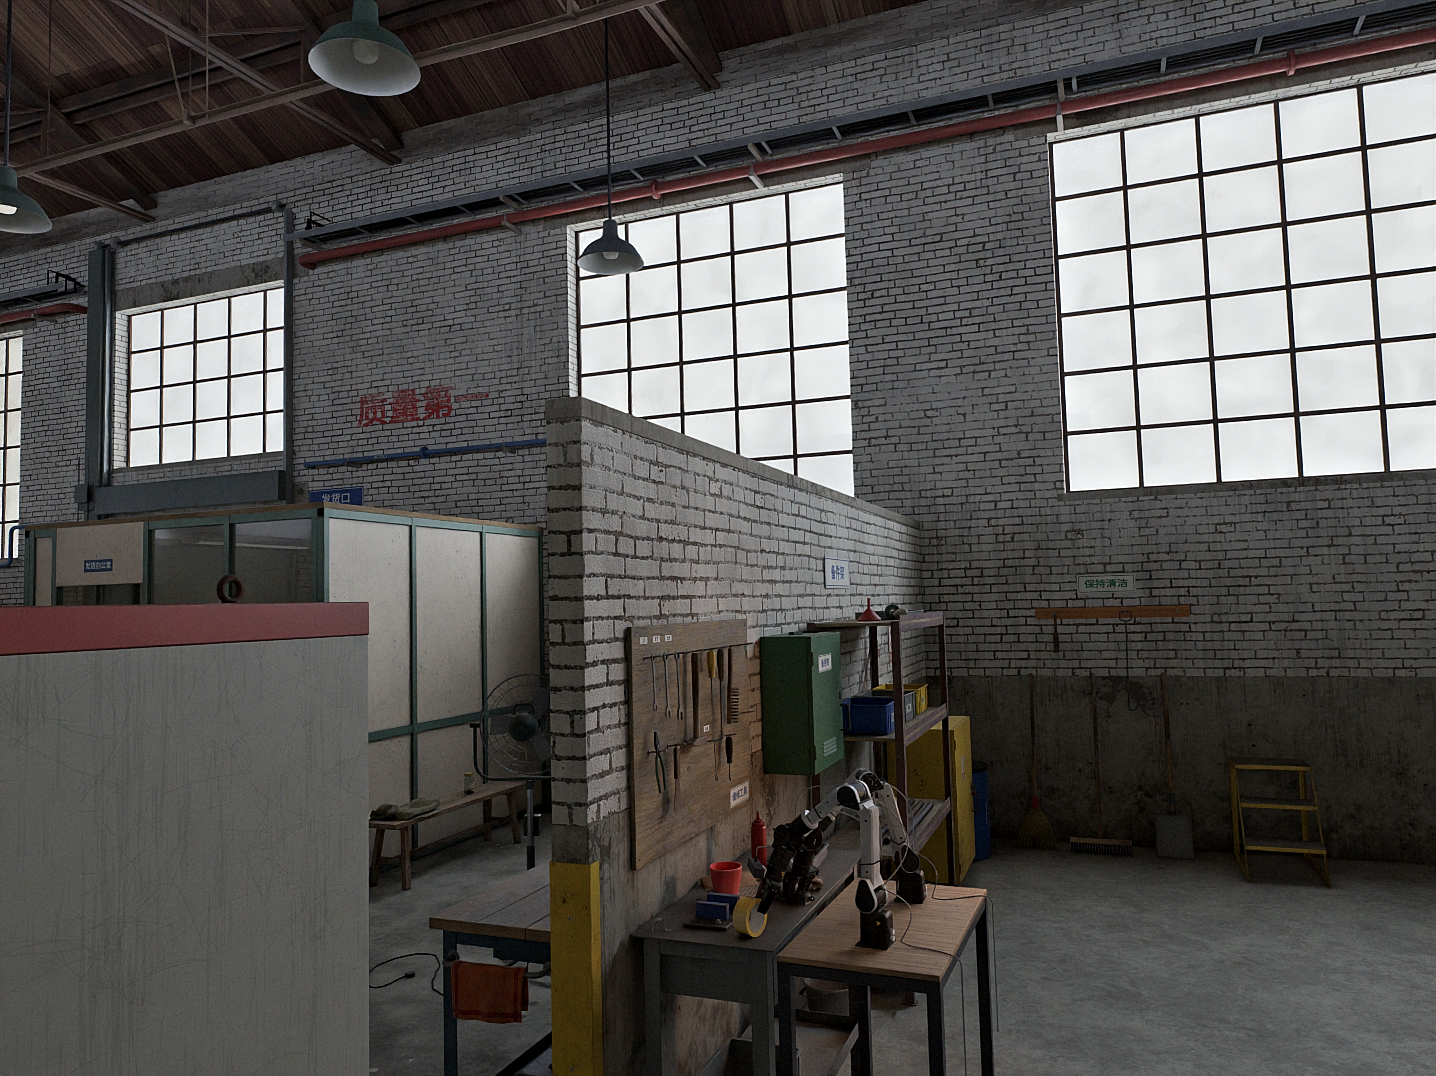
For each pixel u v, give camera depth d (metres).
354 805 1.418
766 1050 2.700
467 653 7.797
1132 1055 3.811
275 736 1.291
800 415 8.228
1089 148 7.482
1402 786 6.385
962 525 7.516
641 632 3.003
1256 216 7.034
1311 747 6.585
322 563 6.403
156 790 1.128
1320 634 6.603
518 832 7.538
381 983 4.757
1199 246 7.162
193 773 1.174
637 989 2.900
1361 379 6.742
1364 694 6.489
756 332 8.413
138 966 1.097
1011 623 7.345
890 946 2.682
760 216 8.456
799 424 8.227
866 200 7.934
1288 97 6.979
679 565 3.341
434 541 7.484
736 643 3.752
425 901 6.081
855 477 7.847
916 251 7.760
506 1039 4.101
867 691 5.239
